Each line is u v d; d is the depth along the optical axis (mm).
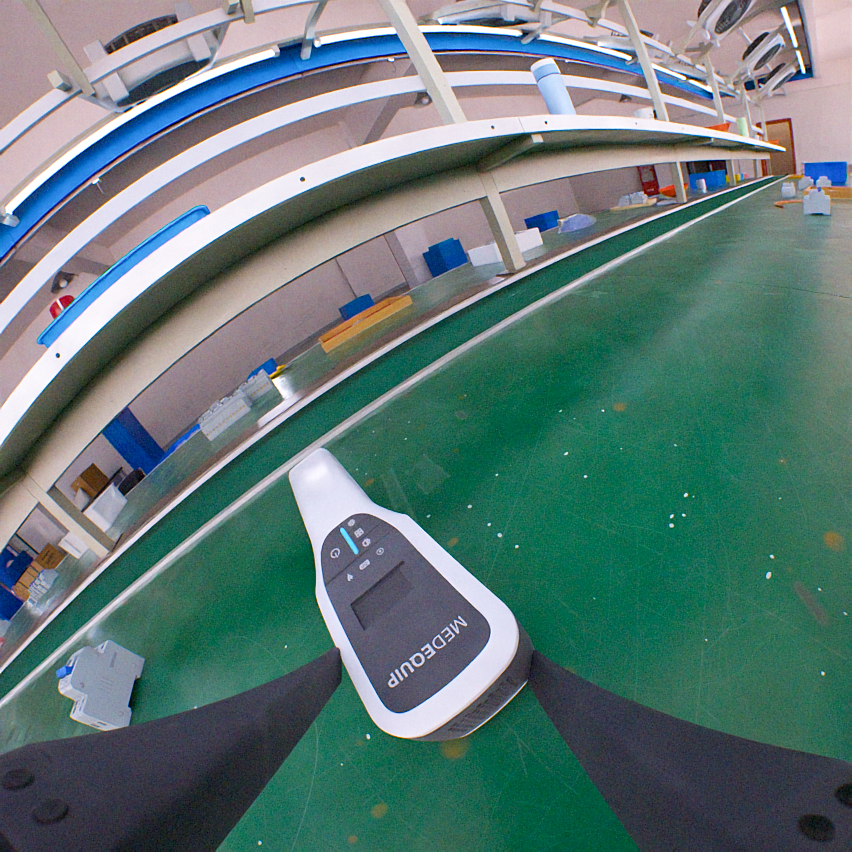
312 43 609
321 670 82
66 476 6093
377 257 8931
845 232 240
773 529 96
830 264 204
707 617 90
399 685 82
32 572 2343
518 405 278
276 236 457
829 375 124
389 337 659
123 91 253
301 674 73
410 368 475
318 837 67
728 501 121
